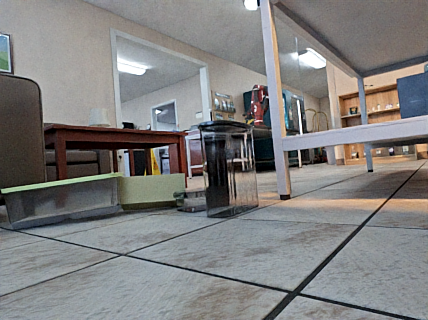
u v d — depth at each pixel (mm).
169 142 2230
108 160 2880
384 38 1611
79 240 656
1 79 1092
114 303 312
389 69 2120
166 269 407
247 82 6841
